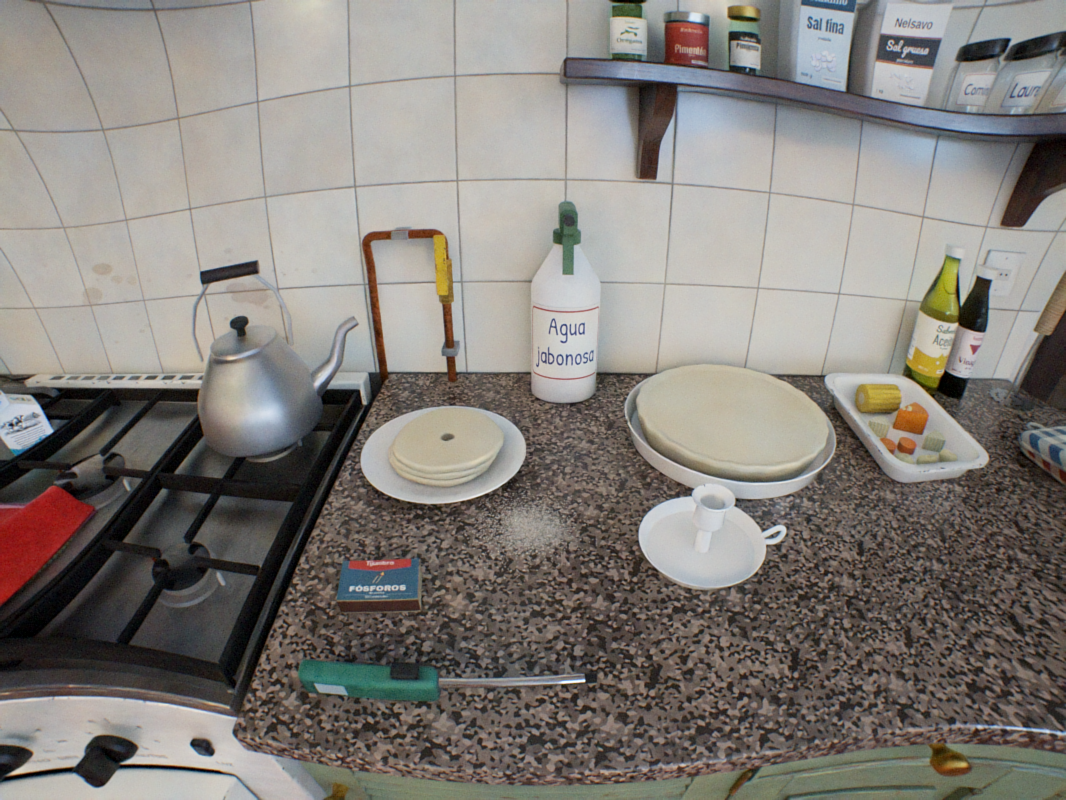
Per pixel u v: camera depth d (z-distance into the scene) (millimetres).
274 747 333
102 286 787
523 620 458
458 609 467
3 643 371
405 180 725
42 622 404
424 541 544
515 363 864
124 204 717
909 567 477
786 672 390
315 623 441
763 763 336
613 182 726
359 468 650
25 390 775
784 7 538
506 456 652
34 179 692
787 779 451
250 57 621
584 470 651
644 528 546
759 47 551
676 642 432
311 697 371
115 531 502
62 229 732
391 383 841
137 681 372
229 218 741
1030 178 662
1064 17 586
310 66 636
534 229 761
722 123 678
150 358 860
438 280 743
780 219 743
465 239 768
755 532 533
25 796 445
